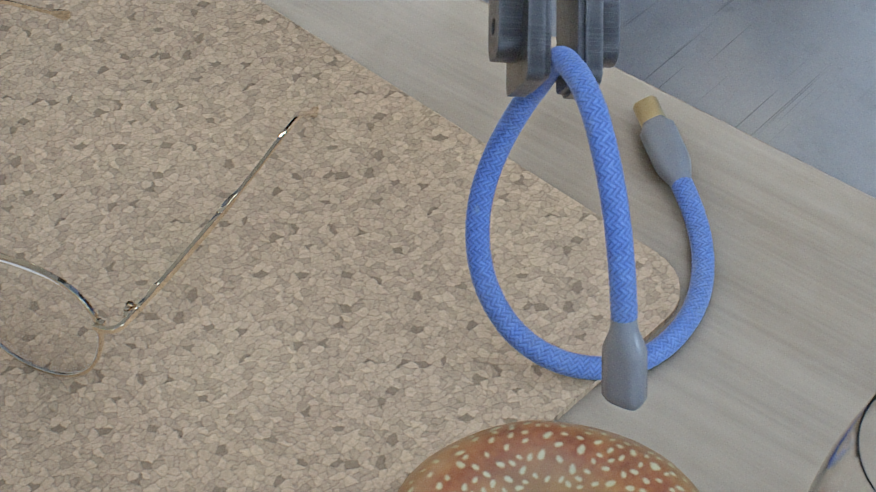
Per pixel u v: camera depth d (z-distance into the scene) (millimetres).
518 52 657
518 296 737
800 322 739
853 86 1019
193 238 747
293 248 747
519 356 718
